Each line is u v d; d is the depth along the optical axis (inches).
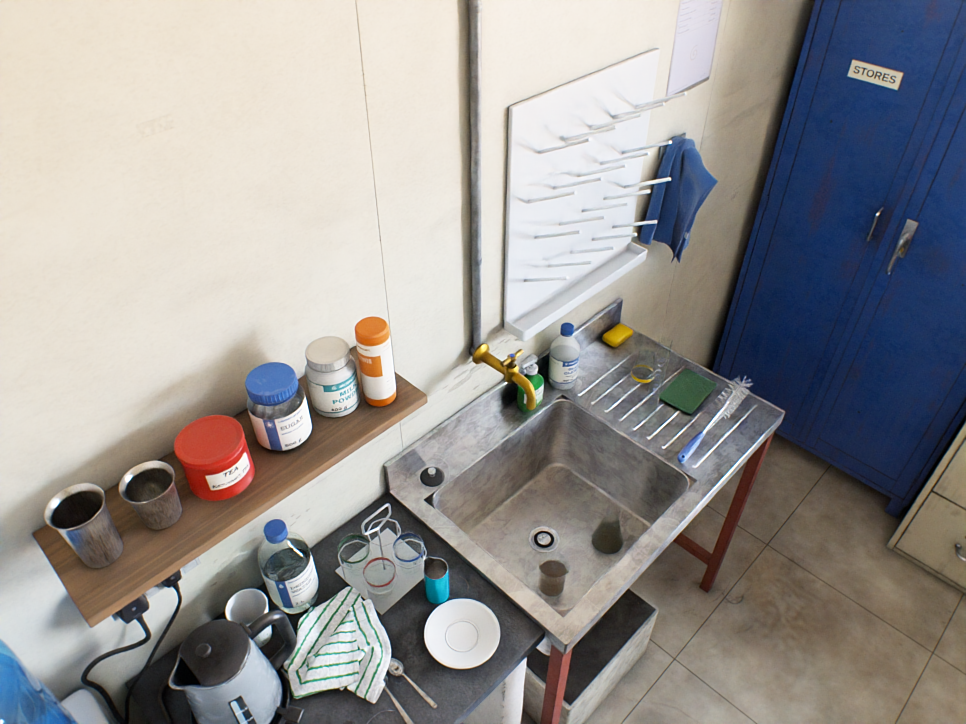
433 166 51.29
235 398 48.14
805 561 99.44
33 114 31.41
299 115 41.39
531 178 59.39
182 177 38.01
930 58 73.88
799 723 82.83
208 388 46.06
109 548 39.15
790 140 89.04
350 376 46.95
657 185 75.12
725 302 111.32
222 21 35.56
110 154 34.71
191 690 45.11
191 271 41.12
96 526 37.64
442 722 51.23
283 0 37.33
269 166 41.57
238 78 37.63
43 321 36.18
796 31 84.11
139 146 35.56
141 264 38.66
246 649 46.38
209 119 37.56
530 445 75.87
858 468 104.91
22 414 37.67
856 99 81.19
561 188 61.65
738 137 86.24
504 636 56.20
